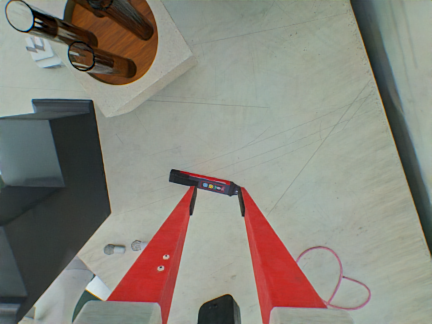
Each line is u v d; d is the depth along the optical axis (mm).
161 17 260
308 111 374
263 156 403
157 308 65
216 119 383
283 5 325
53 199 287
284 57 348
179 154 407
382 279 491
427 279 487
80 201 345
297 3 323
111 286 522
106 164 418
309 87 361
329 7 324
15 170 300
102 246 483
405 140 436
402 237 452
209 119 384
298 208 437
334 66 350
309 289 74
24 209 249
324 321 61
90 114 369
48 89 375
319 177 414
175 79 363
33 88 375
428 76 321
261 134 390
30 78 370
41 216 267
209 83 364
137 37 282
